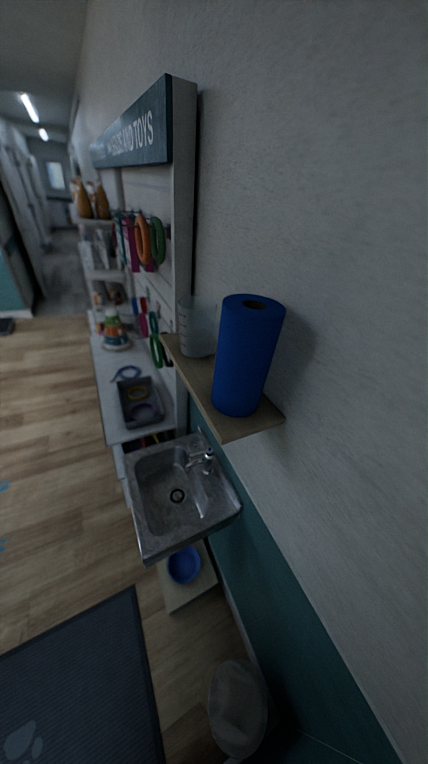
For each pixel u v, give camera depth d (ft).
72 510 5.203
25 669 3.483
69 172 28.895
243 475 2.575
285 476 1.862
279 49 1.146
